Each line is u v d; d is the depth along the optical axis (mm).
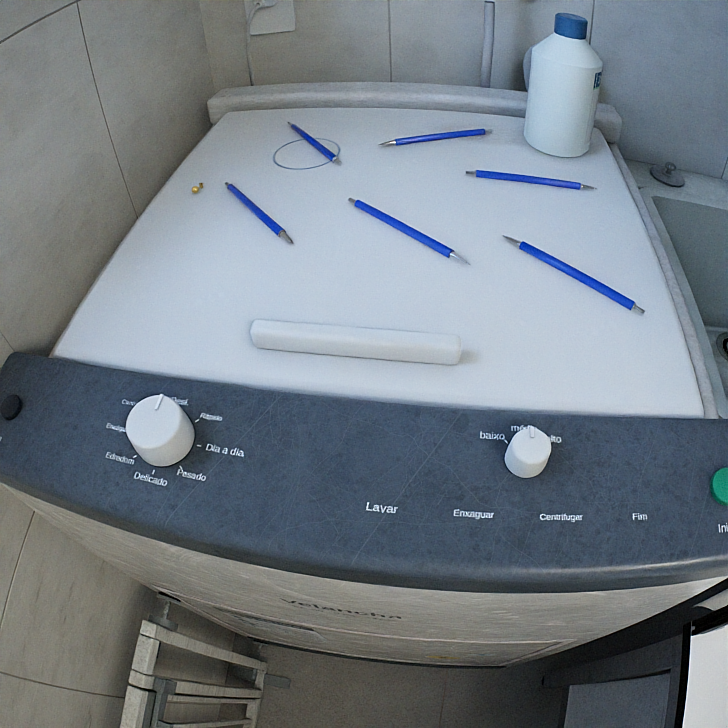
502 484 265
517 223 444
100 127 495
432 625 391
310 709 876
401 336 333
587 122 496
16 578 366
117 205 563
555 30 445
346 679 933
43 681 354
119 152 546
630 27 585
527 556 235
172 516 255
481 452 279
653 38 587
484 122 588
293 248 429
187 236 450
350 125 588
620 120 589
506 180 494
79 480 267
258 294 393
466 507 257
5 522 367
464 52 678
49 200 432
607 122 594
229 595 422
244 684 914
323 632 545
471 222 446
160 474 273
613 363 335
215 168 534
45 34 353
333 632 528
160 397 282
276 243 435
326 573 255
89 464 275
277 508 260
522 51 659
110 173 536
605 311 369
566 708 683
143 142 595
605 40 613
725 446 265
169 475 273
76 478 268
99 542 372
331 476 273
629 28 587
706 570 220
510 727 818
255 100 647
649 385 320
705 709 312
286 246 431
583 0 573
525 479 266
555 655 937
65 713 369
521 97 614
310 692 908
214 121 676
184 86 670
